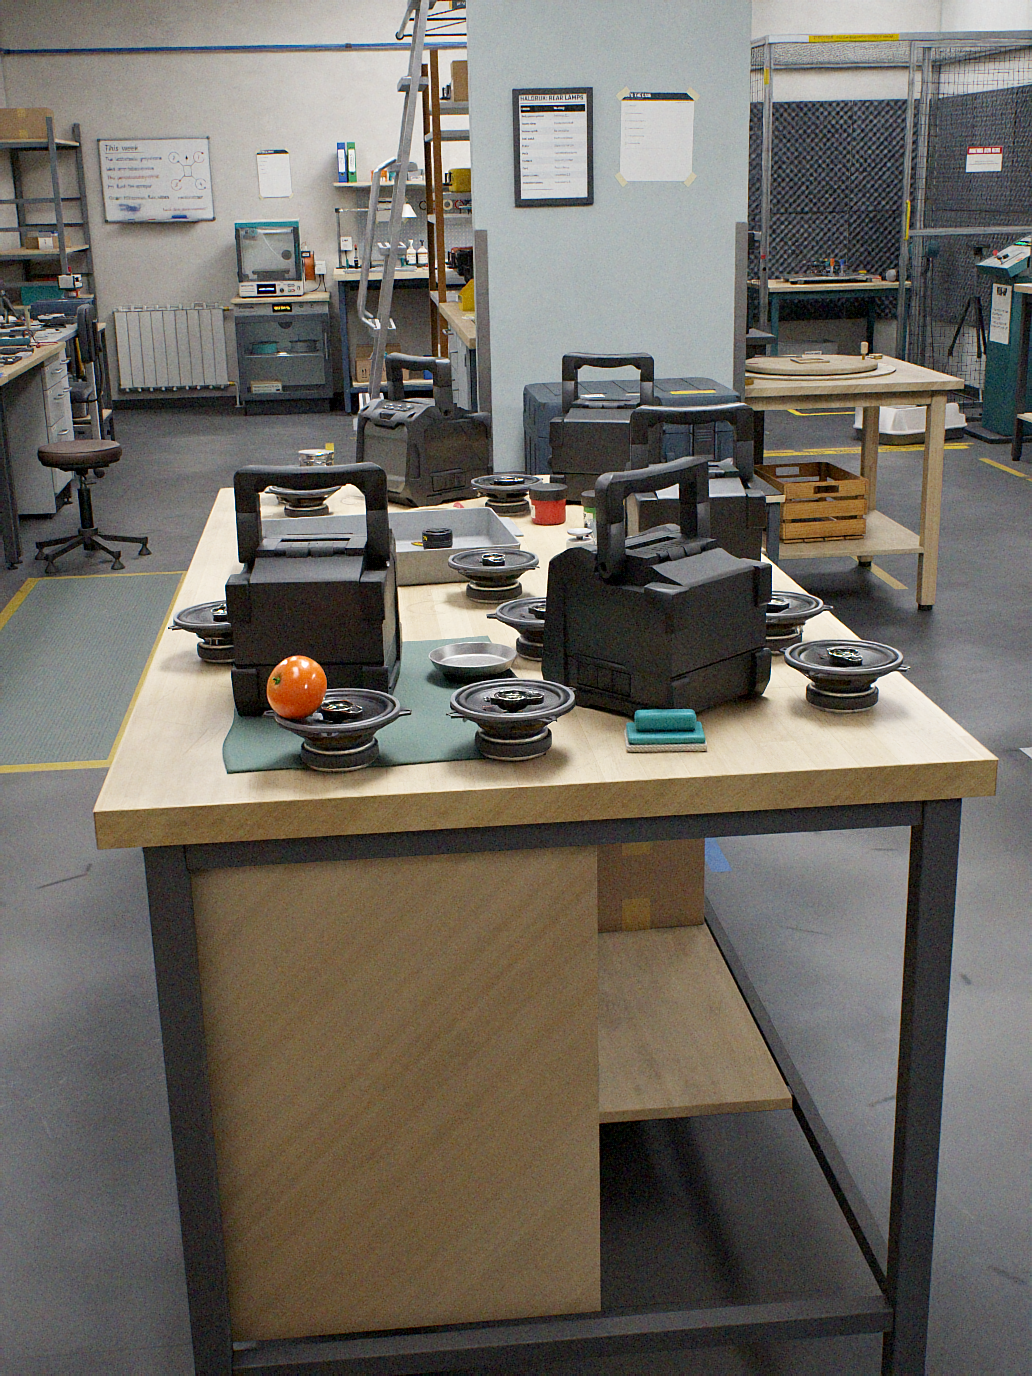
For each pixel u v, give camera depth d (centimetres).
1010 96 977.2
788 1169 243.1
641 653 173.9
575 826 163.9
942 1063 175.9
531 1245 183.0
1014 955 307.5
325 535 187.2
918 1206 181.1
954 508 716.0
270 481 181.4
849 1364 203.0
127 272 1083.8
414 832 162.3
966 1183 238.7
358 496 309.5
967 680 474.0
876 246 1125.3
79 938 324.4
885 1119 255.3
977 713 445.0
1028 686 467.1
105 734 445.3
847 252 1124.9
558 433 291.3
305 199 1081.0
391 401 303.8
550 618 182.7
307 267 1061.6
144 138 1058.5
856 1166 243.4
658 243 471.9
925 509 540.0
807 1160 245.2
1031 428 886.4
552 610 182.2
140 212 1072.2
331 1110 175.4
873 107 1096.5
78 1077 273.4
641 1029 244.4
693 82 459.6
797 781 161.5
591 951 172.7
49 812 391.0
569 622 180.6
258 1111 174.5
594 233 469.3
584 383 459.5
